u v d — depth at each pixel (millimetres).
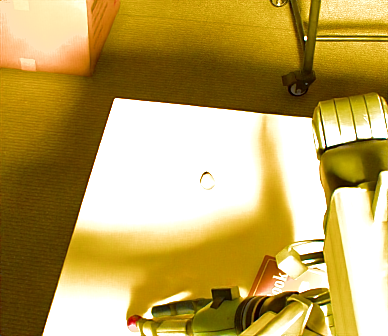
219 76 2740
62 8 2562
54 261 2200
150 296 1202
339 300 609
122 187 1349
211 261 1248
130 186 1351
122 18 2956
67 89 2683
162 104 1490
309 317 875
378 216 610
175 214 1311
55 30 2622
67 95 2662
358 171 658
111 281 1219
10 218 2300
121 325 1166
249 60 2802
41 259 2204
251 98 2667
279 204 1329
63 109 2616
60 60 2697
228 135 1437
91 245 1265
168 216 1308
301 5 3035
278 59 2809
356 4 3050
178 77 2732
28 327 2053
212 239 1278
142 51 2825
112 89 2686
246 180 1365
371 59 2822
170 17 2964
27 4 2569
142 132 1439
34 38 2654
